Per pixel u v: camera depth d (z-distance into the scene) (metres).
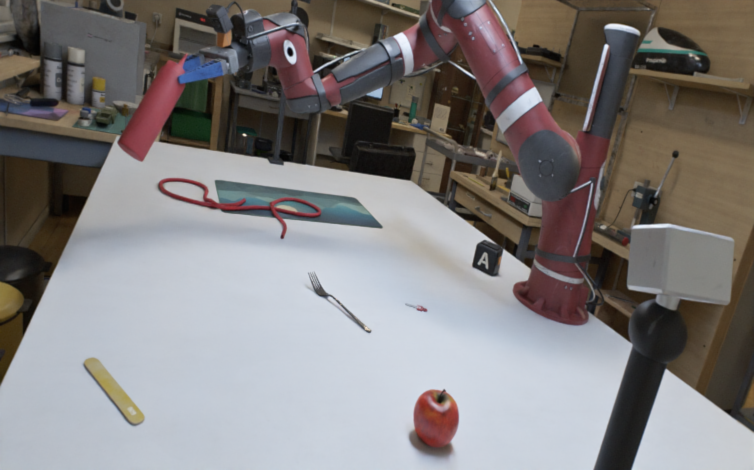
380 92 5.064
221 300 0.909
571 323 1.209
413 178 4.928
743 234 2.098
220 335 0.807
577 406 0.880
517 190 2.458
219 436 0.611
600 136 1.168
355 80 1.181
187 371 0.706
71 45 2.124
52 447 0.537
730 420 0.971
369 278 1.169
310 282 1.070
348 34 4.962
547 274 1.239
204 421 0.627
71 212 3.094
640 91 2.618
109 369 0.670
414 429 0.714
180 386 0.675
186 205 1.306
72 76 2.075
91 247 0.968
